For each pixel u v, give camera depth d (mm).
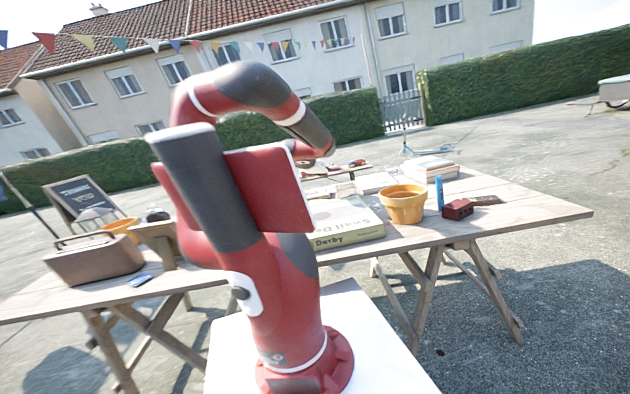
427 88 6334
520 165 2899
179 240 566
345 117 6523
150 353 1410
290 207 372
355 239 797
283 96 551
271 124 6528
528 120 5022
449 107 6507
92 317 904
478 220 788
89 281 906
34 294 924
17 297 929
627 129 3317
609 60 6185
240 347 649
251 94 512
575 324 1086
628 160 2459
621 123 3611
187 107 559
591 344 1000
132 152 6690
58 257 857
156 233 866
